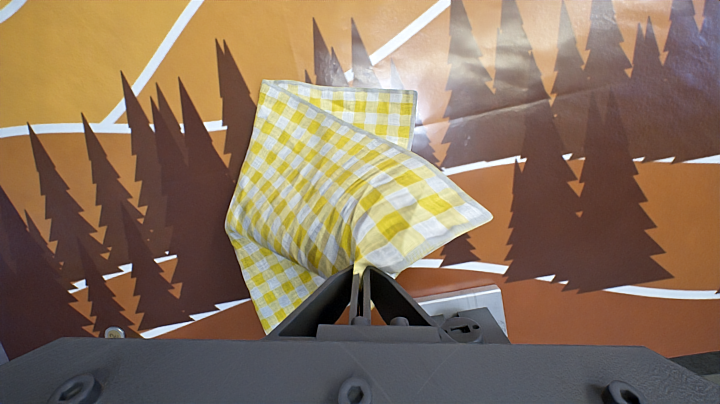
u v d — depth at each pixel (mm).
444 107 279
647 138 276
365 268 107
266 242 214
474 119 280
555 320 313
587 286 304
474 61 271
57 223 319
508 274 306
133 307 334
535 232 297
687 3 254
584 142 279
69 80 291
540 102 274
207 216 310
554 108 275
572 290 306
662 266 297
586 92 271
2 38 287
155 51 282
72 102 295
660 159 278
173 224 313
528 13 262
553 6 260
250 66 281
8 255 329
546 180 287
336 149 220
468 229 112
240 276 320
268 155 268
